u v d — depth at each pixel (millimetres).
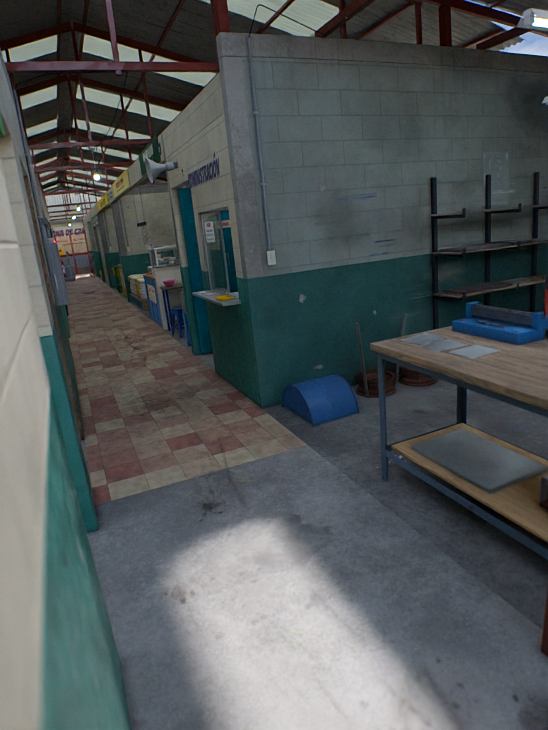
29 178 3719
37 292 2401
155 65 3602
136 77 7649
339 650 1854
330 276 4394
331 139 4111
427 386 4534
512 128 4860
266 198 3999
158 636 2002
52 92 8511
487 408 3915
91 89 8487
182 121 4906
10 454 627
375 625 1953
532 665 1694
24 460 728
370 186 4357
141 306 10787
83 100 6111
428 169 4562
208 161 4399
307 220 4186
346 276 4459
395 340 2811
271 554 2450
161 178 16563
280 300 4249
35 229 3611
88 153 14299
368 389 4432
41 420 1086
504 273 5237
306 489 3015
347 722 1572
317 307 4409
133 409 4708
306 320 4394
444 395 4277
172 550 2554
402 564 2283
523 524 2096
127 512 2950
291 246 4180
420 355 2479
